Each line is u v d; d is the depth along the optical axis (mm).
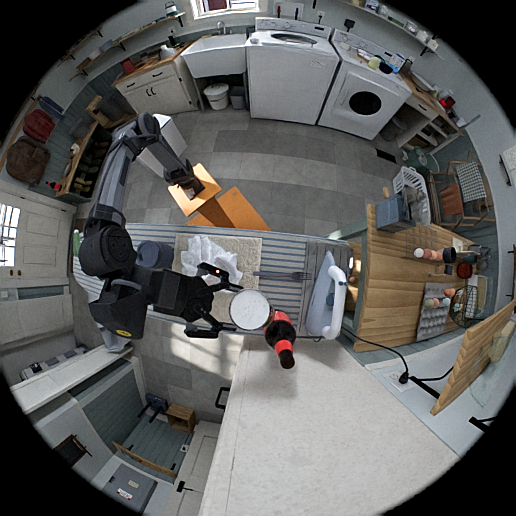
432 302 510
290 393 355
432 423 110
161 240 585
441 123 782
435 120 808
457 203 839
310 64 722
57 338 1035
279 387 381
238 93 1401
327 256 557
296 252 583
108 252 153
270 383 398
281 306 576
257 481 101
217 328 297
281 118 1446
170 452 808
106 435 496
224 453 157
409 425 148
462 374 131
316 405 301
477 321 536
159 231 587
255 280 578
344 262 579
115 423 703
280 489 83
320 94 1030
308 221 1456
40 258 901
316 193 1468
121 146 192
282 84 989
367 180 1477
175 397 1377
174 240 585
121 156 191
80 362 801
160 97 1133
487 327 134
